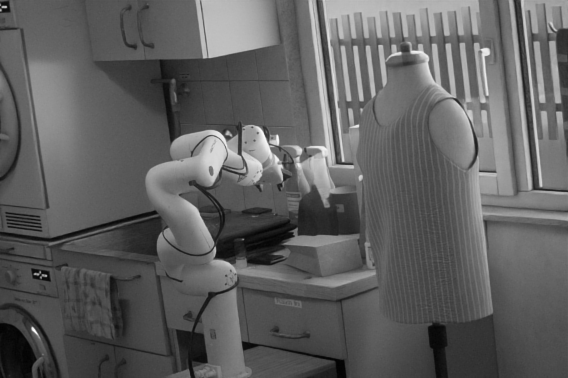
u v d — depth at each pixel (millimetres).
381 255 4216
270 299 4514
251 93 5340
